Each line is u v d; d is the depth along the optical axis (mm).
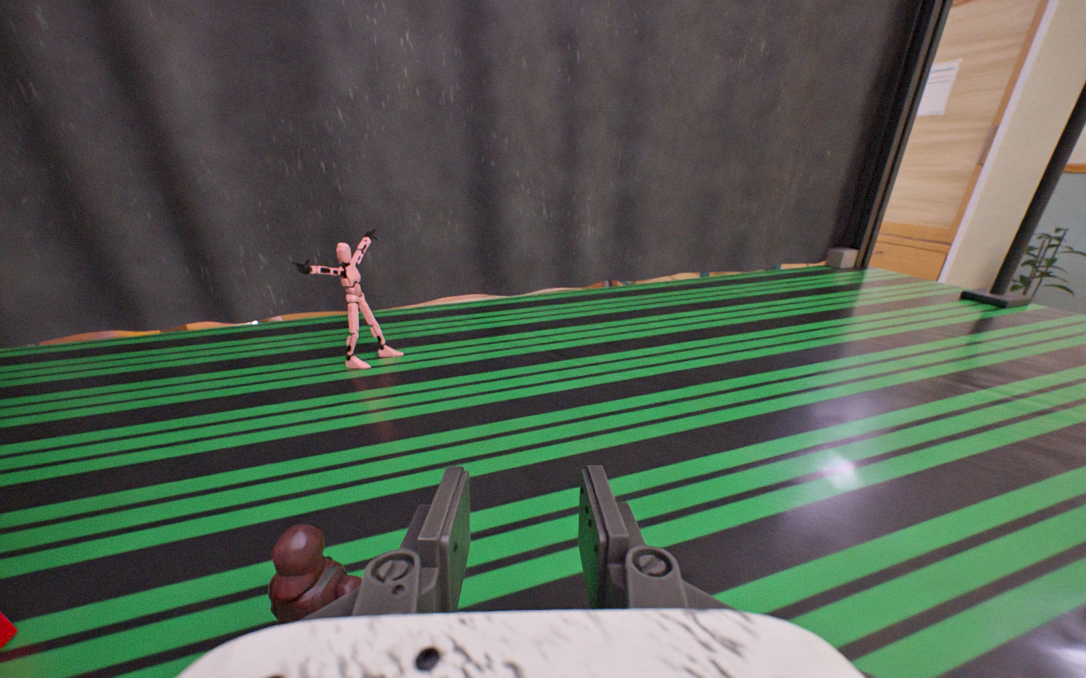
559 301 677
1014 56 2316
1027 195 2621
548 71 607
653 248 767
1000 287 641
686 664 56
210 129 512
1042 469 305
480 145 613
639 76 646
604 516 109
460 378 442
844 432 349
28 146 480
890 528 259
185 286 583
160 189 529
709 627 62
